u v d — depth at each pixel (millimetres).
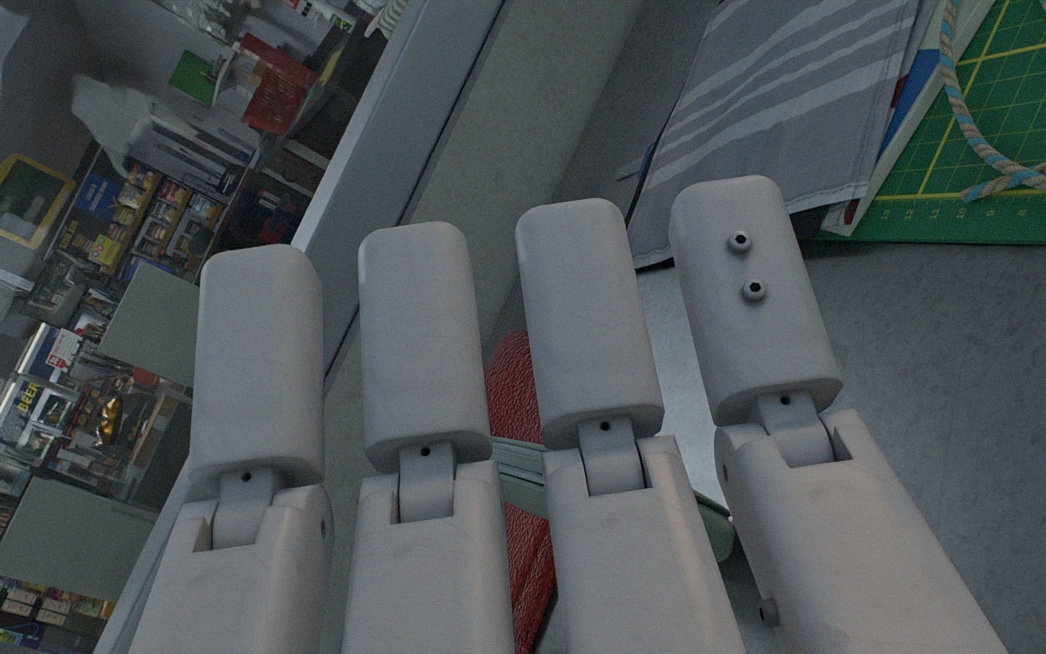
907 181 276
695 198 100
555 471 86
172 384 2377
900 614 67
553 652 342
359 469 564
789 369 89
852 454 82
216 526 87
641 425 95
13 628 5103
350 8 3594
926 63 282
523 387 440
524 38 577
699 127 407
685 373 346
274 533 83
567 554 77
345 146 609
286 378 94
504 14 580
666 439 89
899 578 70
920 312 254
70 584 846
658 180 423
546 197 596
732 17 430
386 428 90
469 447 94
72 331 5824
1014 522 202
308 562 84
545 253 98
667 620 69
